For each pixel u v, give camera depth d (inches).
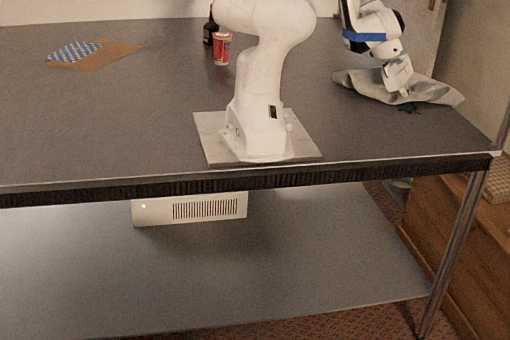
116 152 53.42
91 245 77.86
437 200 83.71
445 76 110.42
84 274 72.56
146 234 81.01
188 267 75.49
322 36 89.48
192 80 69.93
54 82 67.33
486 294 72.03
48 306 66.84
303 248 80.63
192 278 73.65
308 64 77.54
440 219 83.15
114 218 83.76
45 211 83.89
